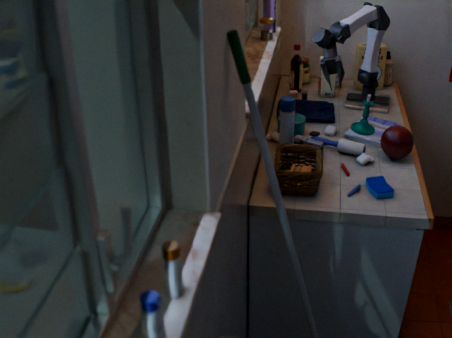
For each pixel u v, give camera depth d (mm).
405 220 1686
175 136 1092
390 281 1833
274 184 1388
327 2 2570
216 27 1084
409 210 1712
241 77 1252
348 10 2570
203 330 1150
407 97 2741
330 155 2042
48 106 675
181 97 1044
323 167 1965
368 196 1791
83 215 778
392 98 2518
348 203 1758
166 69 1019
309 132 2214
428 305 2562
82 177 743
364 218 1711
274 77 2434
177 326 881
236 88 1404
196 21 959
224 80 1220
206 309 1167
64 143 719
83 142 735
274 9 2292
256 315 2032
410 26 2548
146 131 1063
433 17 2500
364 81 2383
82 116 725
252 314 2033
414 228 1704
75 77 691
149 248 1064
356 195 1798
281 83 2699
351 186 1848
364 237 1757
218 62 1134
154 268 1011
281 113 2020
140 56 982
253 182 1889
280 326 2040
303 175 1744
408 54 2623
